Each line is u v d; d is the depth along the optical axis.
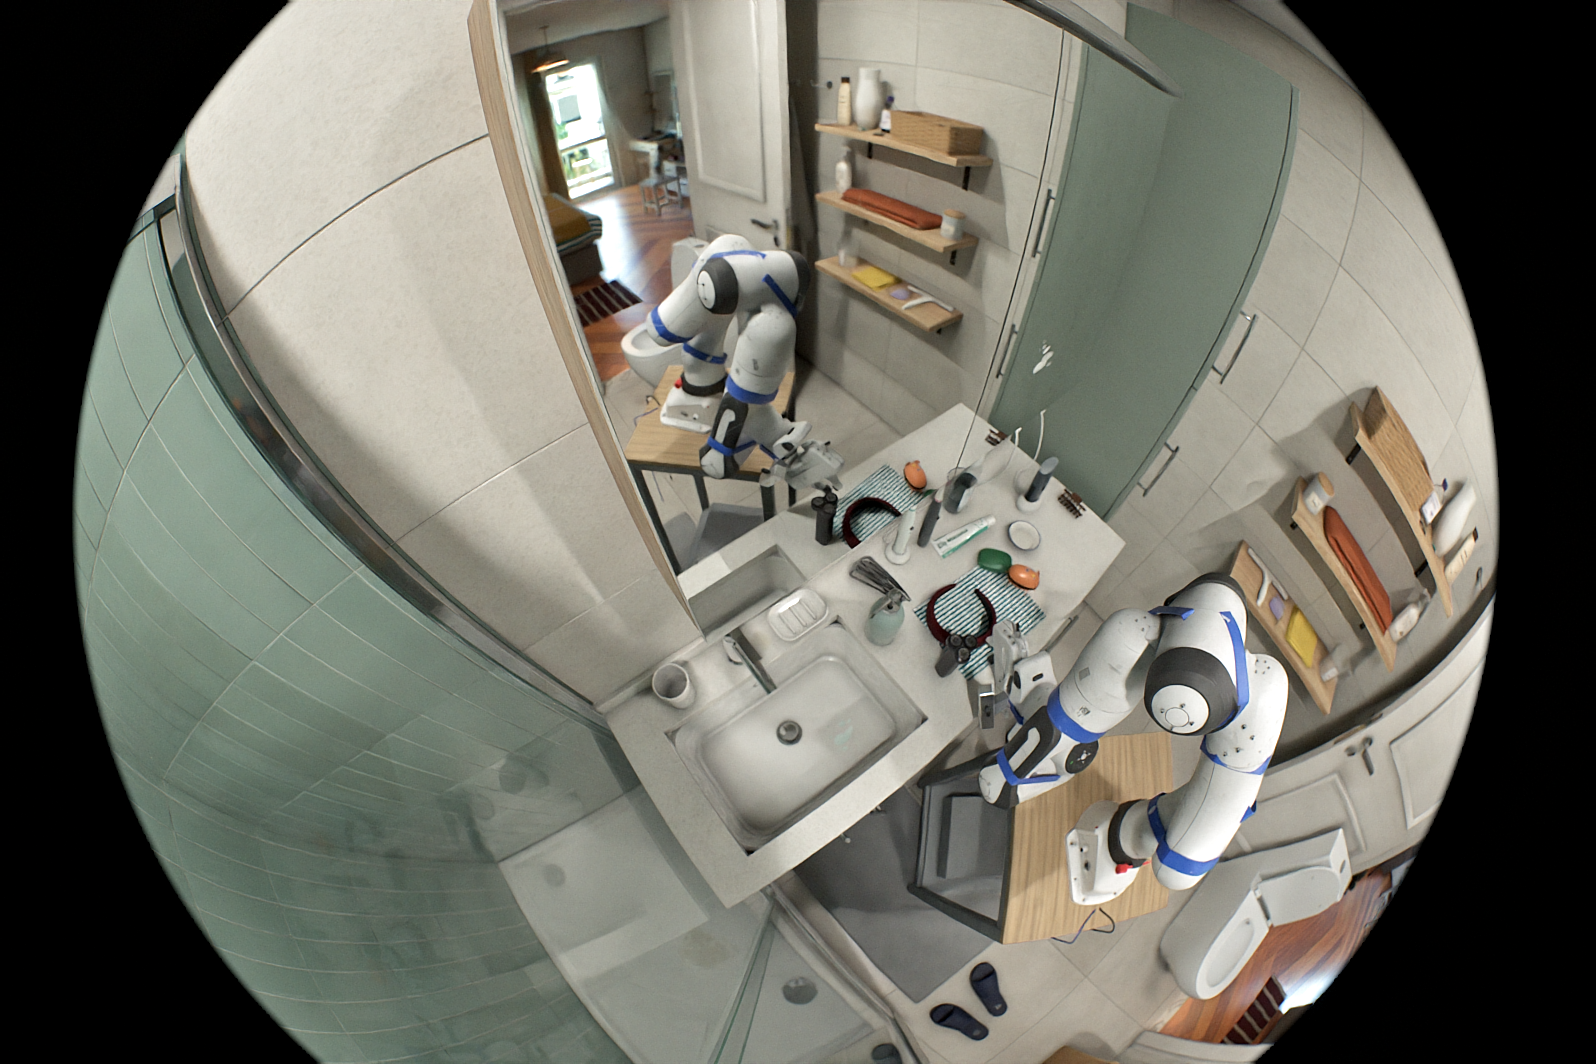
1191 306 0.693
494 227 0.276
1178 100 0.418
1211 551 1.230
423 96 0.161
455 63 0.157
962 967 1.098
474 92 0.186
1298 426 0.770
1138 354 0.876
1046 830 0.698
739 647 0.824
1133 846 0.517
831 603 1.050
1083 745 0.567
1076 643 1.811
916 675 0.946
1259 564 1.020
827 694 1.091
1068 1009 0.874
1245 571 1.020
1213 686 0.307
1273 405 0.830
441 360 0.317
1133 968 0.908
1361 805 0.379
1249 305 0.768
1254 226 0.456
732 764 0.999
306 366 0.226
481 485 0.425
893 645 0.988
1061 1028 0.818
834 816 0.789
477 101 0.193
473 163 0.228
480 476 0.417
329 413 0.264
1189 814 0.382
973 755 1.585
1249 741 0.304
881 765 0.843
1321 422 0.686
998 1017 0.930
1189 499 1.247
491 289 0.309
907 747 0.860
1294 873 0.528
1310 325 0.605
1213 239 0.561
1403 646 0.433
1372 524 0.572
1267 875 0.687
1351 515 0.653
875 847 1.411
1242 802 0.318
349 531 0.320
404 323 0.274
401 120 0.163
